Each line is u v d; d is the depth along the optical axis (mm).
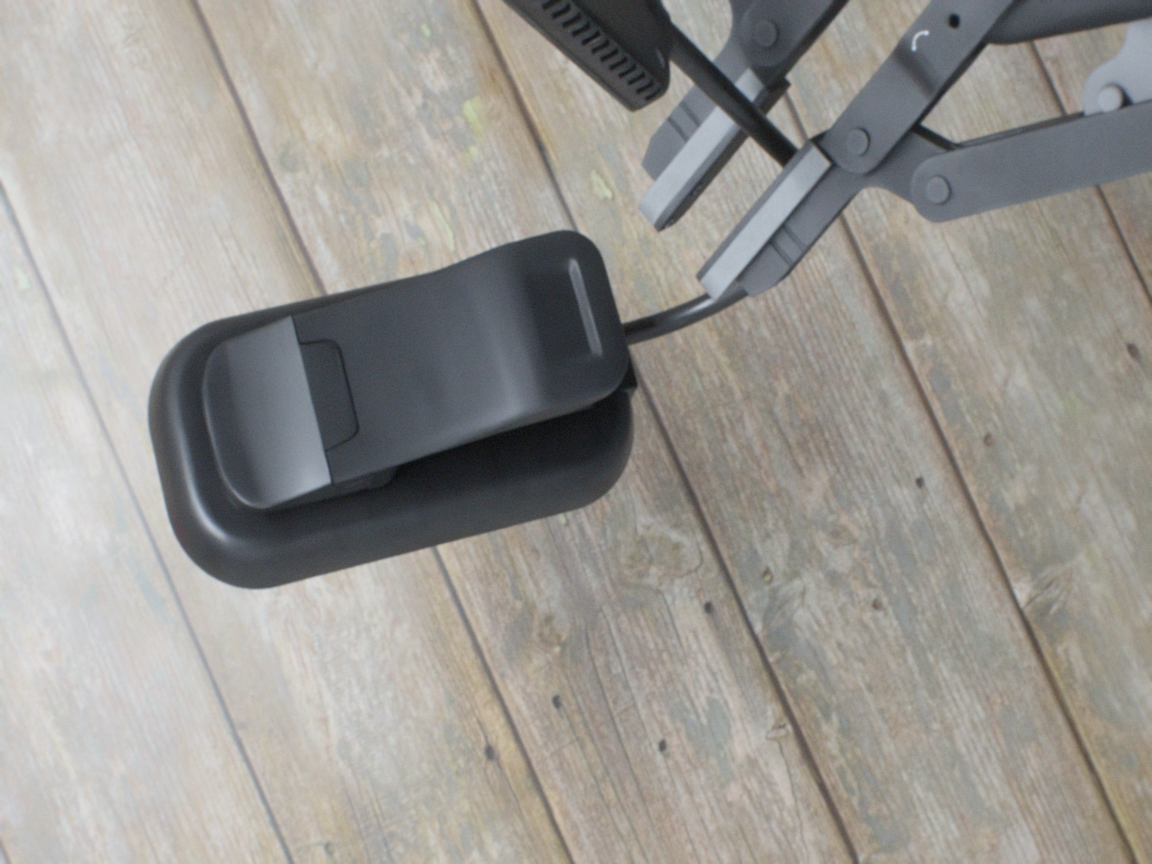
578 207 744
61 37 744
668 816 731
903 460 740
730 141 481
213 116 743
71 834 726
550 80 746
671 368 741
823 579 737
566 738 732
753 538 737
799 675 735
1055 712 736
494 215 743
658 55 411
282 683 731
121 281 739
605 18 385
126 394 736
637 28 403
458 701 732
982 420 742
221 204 741
